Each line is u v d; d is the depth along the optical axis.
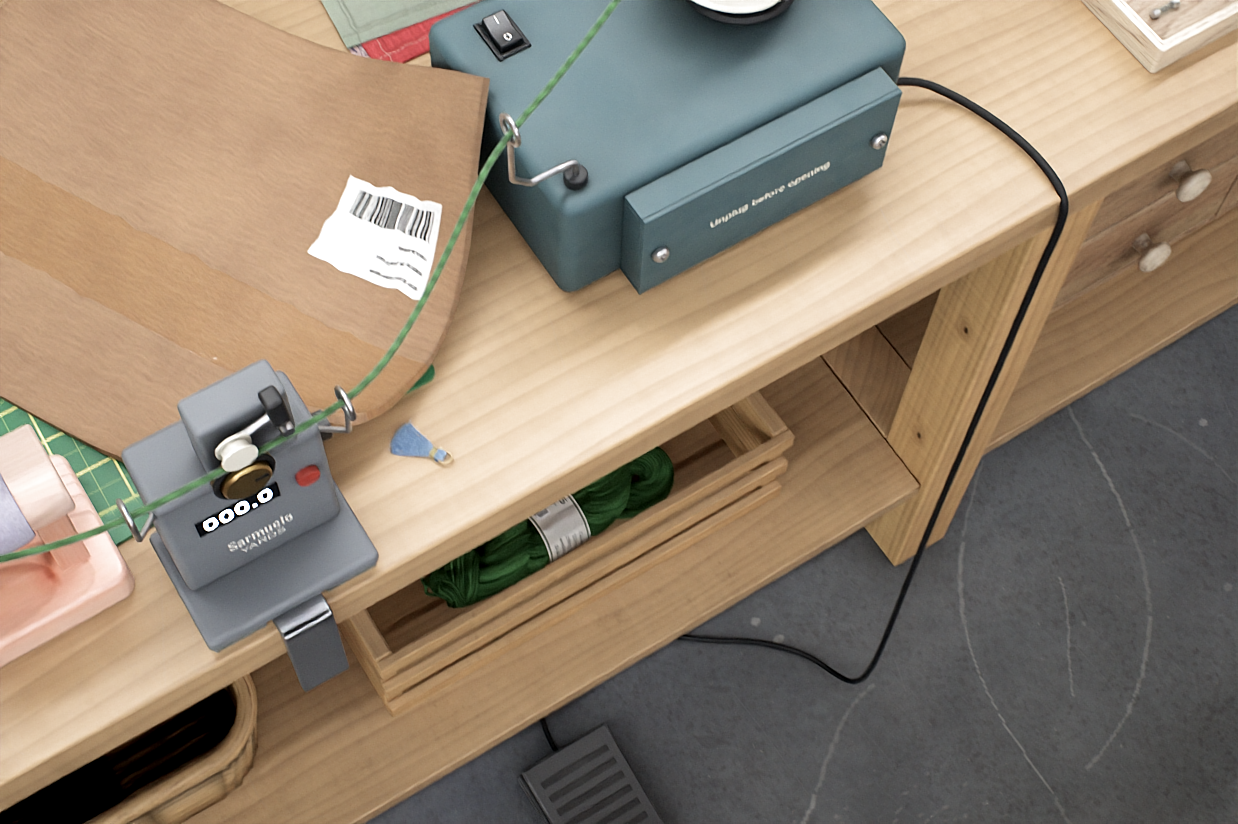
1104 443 1.845
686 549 1.578
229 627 0.816
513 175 0.816
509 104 0.874
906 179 0.968
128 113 0.964
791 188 0.911
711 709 1.696
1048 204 0.963
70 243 0.924
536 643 1.532
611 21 0.901
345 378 0.887
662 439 0.914
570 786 1.602
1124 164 0.979
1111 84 1.004
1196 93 1.003
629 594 1.556
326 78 0.971
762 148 0.875
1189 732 1.699
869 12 0.909
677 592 1.558
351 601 0.854
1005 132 0.979
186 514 0.759
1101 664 1.729
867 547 1.781
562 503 1.522
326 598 0.842
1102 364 1.682
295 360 0.894
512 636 1.512
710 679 1.710
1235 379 1.887
